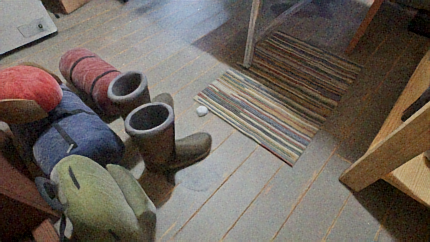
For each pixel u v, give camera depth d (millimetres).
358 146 1055
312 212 878
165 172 980
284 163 1004
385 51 1487
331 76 1335
